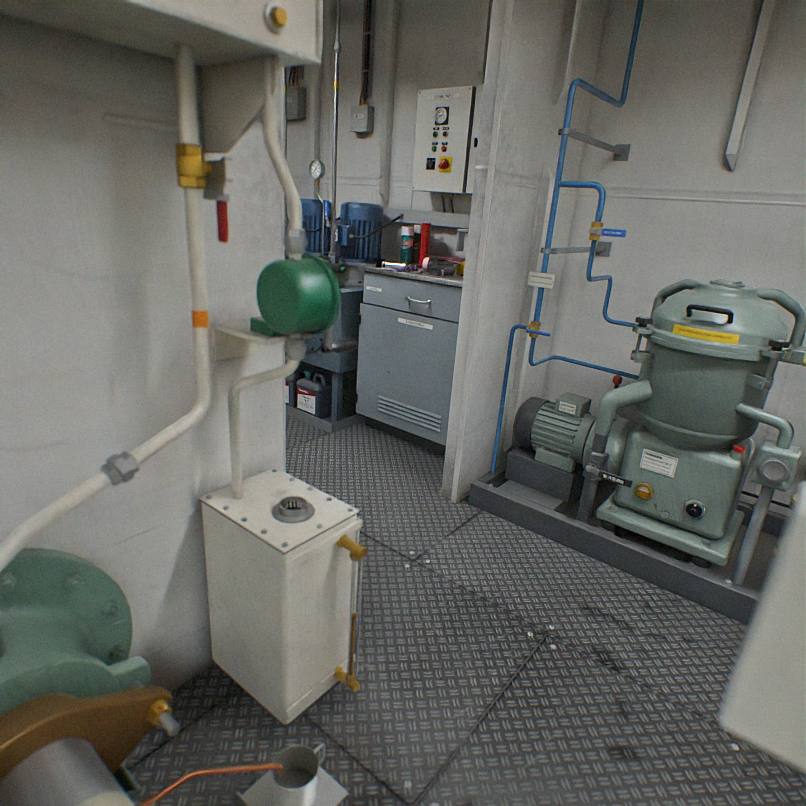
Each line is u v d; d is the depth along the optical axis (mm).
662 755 1236
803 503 397
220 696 1302
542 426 2108
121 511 1076
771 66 1865
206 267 1079
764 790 1176
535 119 1921
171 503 1162
